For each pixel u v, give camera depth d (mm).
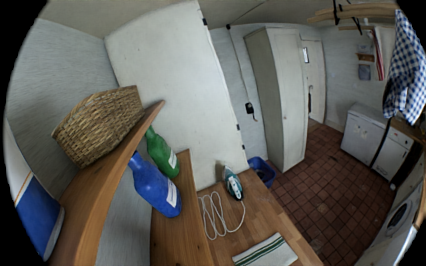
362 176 1116
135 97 343
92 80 329
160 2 378
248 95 1663
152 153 527
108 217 225
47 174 88
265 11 842
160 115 696
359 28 273
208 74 680
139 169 344
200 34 564
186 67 628
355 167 1304
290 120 1445
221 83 725
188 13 486
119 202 305
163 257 267
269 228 602
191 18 505
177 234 345
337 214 966
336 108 2008
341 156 1617
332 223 916
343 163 1494
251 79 1576
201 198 953
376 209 626
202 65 648
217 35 1216
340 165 1499
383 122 790
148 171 360
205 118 789
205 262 246
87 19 178
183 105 715
